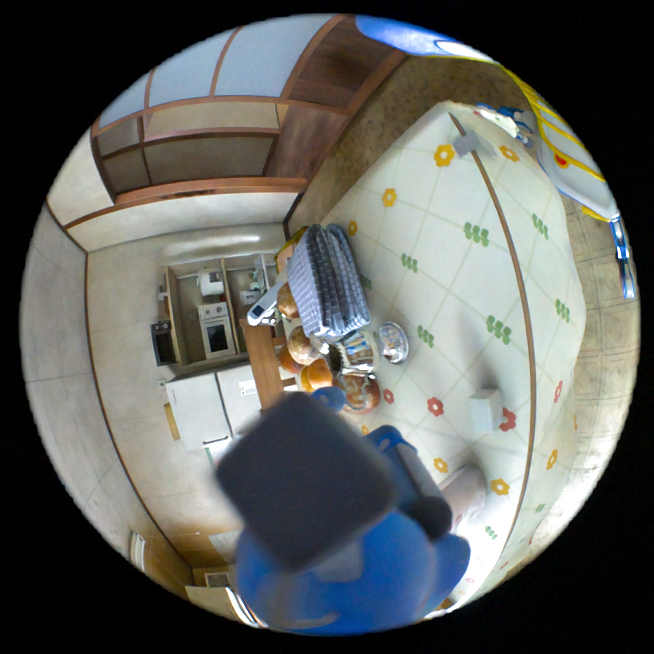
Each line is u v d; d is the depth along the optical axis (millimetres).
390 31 65
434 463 281
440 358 255
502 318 180
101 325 1707
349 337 286
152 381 1905
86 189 887
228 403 1624
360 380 363
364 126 1170
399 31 60
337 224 398
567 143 205
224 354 1875
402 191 253
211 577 1498
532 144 440
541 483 169
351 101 1076
